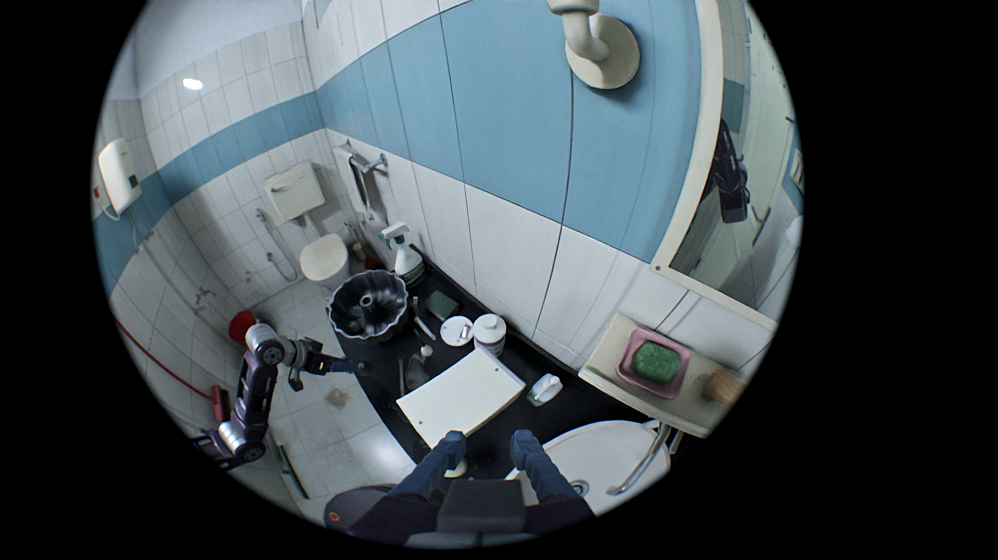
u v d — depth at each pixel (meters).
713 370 0.082
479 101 0.313
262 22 0.961
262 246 1.480
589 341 0.307
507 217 0.371
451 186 0.470
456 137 0.390
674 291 0.163
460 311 0.650
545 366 0.434
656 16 0.094
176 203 0.881
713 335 0.105
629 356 0.176
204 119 0.927
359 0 0.439
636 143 0.167
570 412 0.312
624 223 0.206
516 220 0.356
